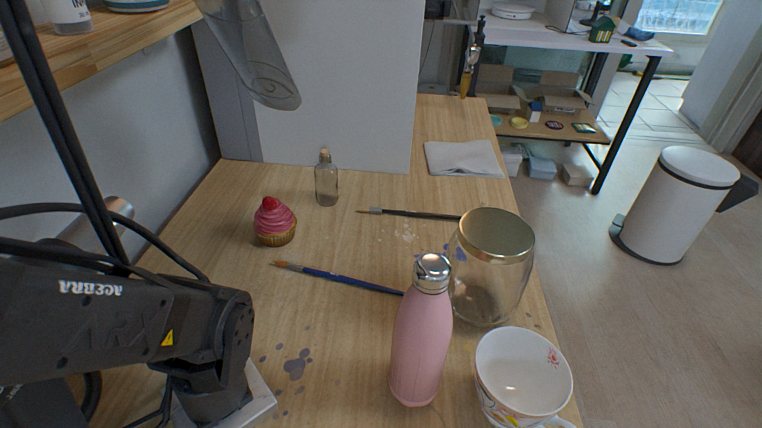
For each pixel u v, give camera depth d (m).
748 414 1.175
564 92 2.181
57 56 0.316
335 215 0.667
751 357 1.329
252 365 0.430
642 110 2.967
